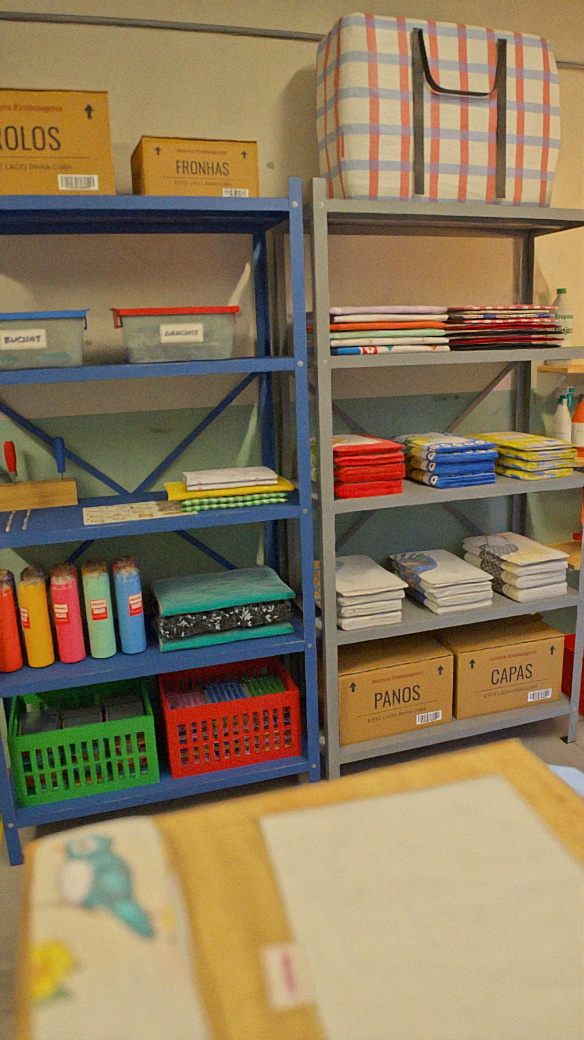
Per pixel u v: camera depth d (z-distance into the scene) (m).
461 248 2.417
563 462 2.266
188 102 2.061
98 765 2.101
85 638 2.157
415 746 2.300
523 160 2.042
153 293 2.153
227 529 2.387
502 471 2.314
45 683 1.891
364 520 2.509
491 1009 0.630
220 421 2.301
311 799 0.955
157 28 1.991
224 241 2.181
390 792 0.964
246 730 2.227
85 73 1.963
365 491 2.072
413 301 2.407
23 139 1.637
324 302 1.890
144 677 2.413
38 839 2.087
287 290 2.272
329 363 1.931
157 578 2.352
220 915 0.759
